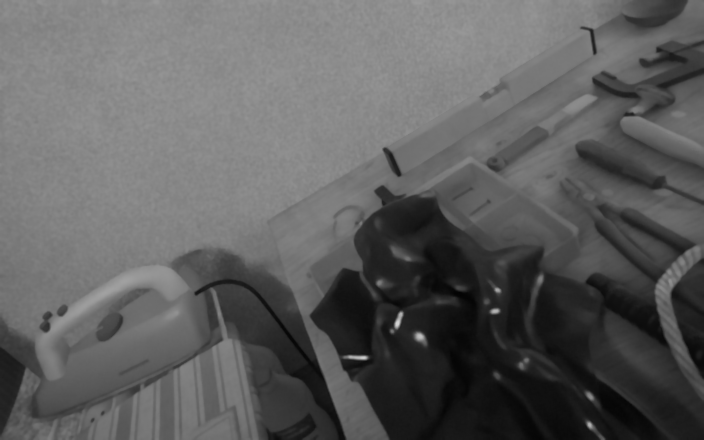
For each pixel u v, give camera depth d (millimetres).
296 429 729
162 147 686
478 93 814
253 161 737
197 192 728
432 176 683
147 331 627
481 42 779
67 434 1650
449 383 378
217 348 617
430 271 471
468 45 774
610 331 430
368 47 723
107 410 727
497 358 384
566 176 583
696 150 523
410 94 776
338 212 699
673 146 535
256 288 827
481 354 412
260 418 523
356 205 691
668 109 606
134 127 664
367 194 710
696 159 521
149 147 680
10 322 716
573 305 420
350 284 492
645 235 486
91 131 649
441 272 473
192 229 748
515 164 635
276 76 697
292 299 859
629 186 536
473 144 703
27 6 573
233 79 680
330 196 743
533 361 368
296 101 721
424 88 779
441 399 369
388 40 729
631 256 461
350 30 705
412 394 359
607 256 482
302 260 655
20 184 647
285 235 713
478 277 412
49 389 646
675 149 533
